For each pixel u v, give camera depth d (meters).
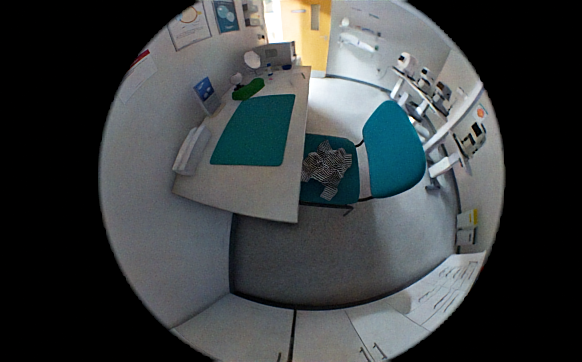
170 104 0.219
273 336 0.197
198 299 0.236
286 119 0.412
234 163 0.344
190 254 0.360
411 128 0.270
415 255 0.711
